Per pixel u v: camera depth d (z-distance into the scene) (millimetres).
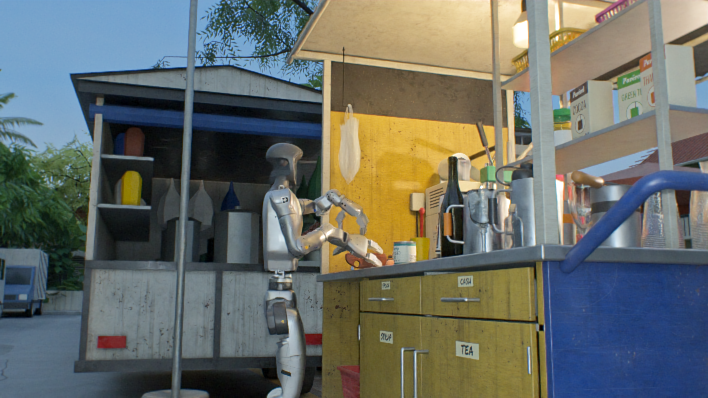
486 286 1408
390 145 2969
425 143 3025
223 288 4073
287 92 4261
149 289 3937
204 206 6468
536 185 1253
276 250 2285
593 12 2502
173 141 5129
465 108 3119
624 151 1823
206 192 6797
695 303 1315
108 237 5234
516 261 1283
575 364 1208
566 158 1917
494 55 2139
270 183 6977
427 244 2200
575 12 2526
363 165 2913
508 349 1309
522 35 2255
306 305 4218
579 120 1807
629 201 1059
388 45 2844
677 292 1305
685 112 1442
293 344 2170
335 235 2302
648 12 1470
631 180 6532
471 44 2849
